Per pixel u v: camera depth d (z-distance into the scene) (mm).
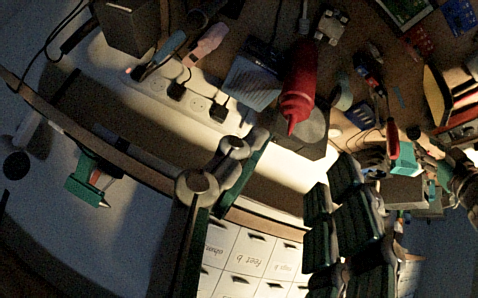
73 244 251
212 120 408
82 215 281
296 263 224
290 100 217
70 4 400
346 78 285
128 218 318
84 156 240
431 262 626
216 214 61
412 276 323
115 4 232
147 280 285
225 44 365
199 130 429
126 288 262
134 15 246
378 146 425
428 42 141
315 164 513
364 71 230
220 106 401
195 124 430
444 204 165
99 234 283
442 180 167
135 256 296
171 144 398
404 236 615
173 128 410
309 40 269
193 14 201
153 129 394
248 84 337
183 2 288
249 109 476
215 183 54
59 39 358
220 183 56
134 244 304
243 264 202
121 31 283
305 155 374
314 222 83
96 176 249
